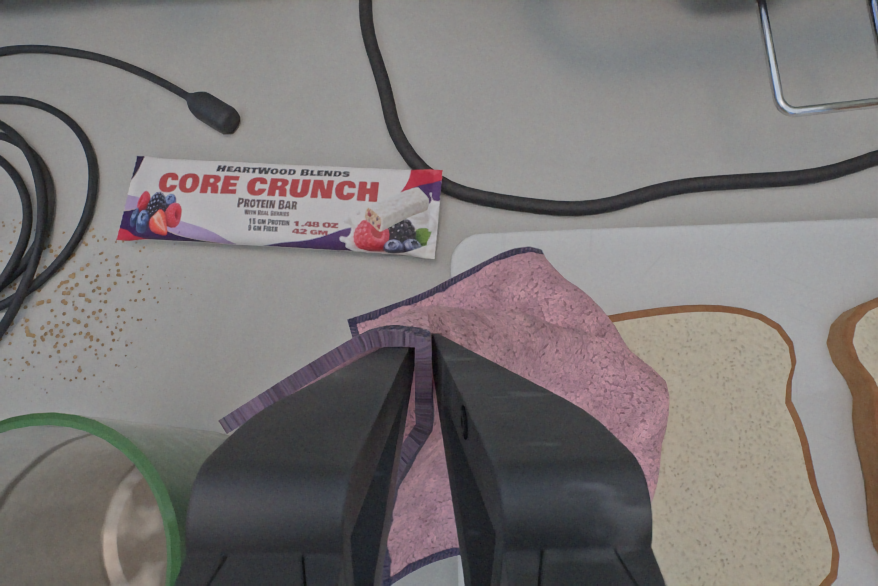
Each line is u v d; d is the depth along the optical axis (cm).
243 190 25.6
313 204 25.2
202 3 30.3
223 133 27.7
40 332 26.0
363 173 25.7
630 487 7.1
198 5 30.3
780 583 19.9
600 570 6.8
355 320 25.0
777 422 21.2
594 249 24.7
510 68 28.4
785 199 25.9
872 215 25.5
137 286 26.4
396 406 11.4
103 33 30.1
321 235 25.0
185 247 26.7
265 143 27.9
